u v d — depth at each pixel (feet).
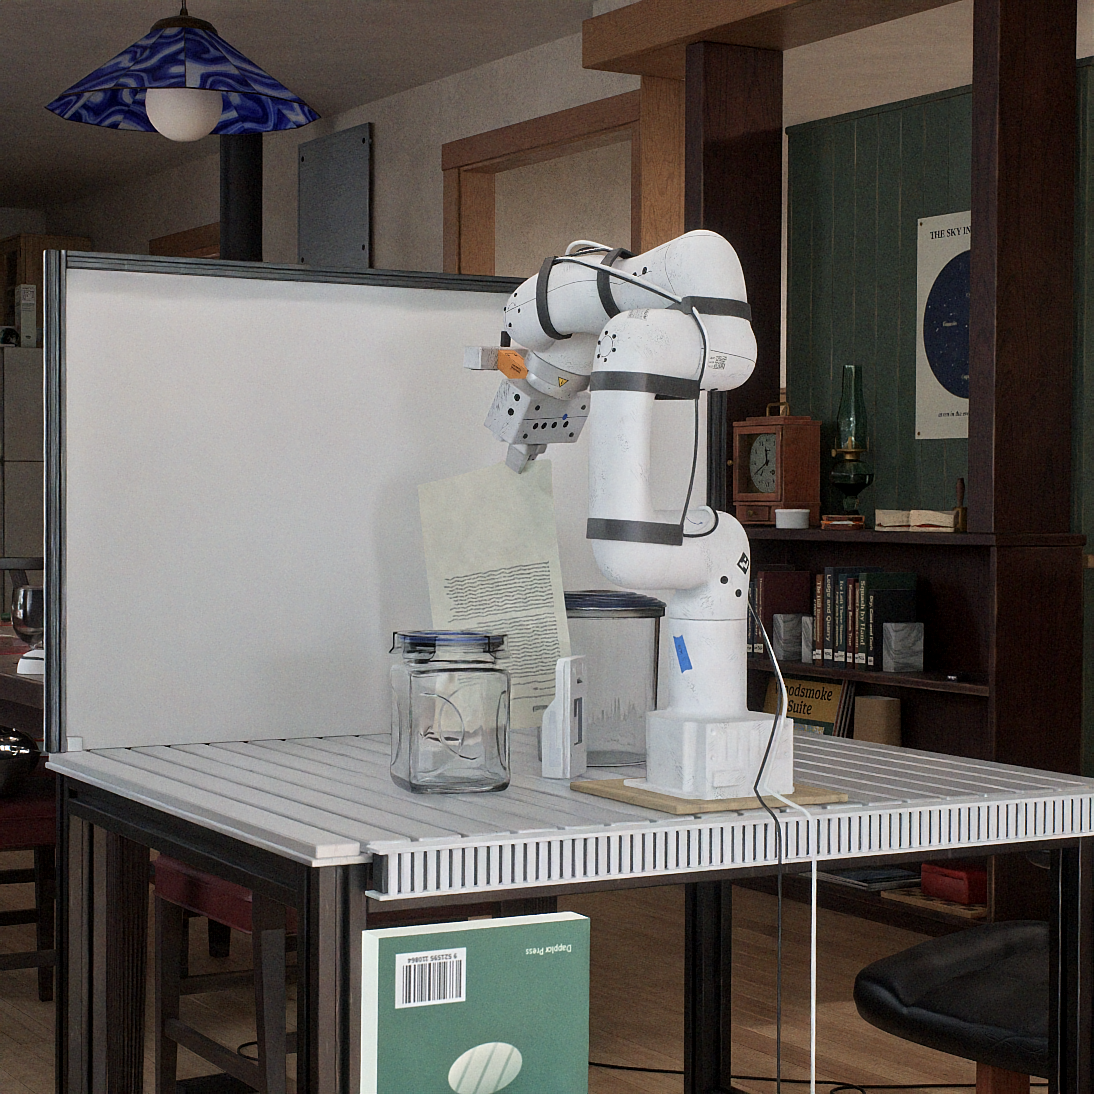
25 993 15.011
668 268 7.355
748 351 7.296
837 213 19.445
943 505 18.283
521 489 8.219
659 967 15.922
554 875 6.594
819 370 19.678
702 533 7.209
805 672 18.295
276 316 9.021
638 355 7.059
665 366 7.113
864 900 17.665
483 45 22.801
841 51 23.021
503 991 3.374
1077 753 16.782
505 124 23.407
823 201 19.613
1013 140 16.480
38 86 25.272
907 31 22.029
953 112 18.146
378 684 9.283
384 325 9.257
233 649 8.964
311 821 6.793
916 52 23.060
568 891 6.771
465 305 9.440
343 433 9.178
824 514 19.632
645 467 7.077
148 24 21.900
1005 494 16.524
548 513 8.142
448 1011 3.330
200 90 13.245
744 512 19.444
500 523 8.286
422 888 6.382
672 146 21.265
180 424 8.832
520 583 8.232
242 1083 12.475
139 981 11.044
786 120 27.227
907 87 25.018
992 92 16.444
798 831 7.038
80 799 8.414
